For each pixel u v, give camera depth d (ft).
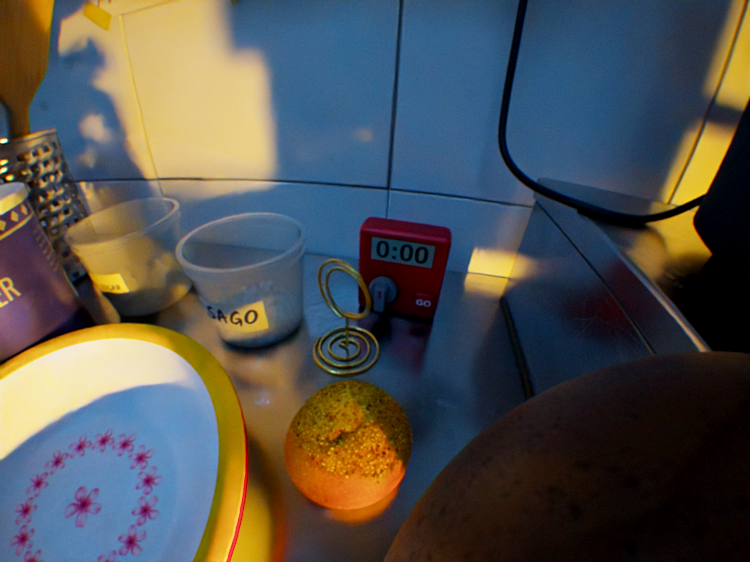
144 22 0.732
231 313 0.659
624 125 0.722
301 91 0.839
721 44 0.507
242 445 0.408
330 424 0.486
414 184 0.967
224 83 0.846
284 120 0.902
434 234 0.730
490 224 1.003
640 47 0.588
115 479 0.448
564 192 0.666
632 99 0.674
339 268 0.631
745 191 0.278
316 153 0.956
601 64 0.644
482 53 0.700
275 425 0.597
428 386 0.695
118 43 0.776
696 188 0.760
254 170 1.024
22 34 0.476
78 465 0.453
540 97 0.737
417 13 0.666
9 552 0.300
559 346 0.580
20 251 0.473
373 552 0.420
